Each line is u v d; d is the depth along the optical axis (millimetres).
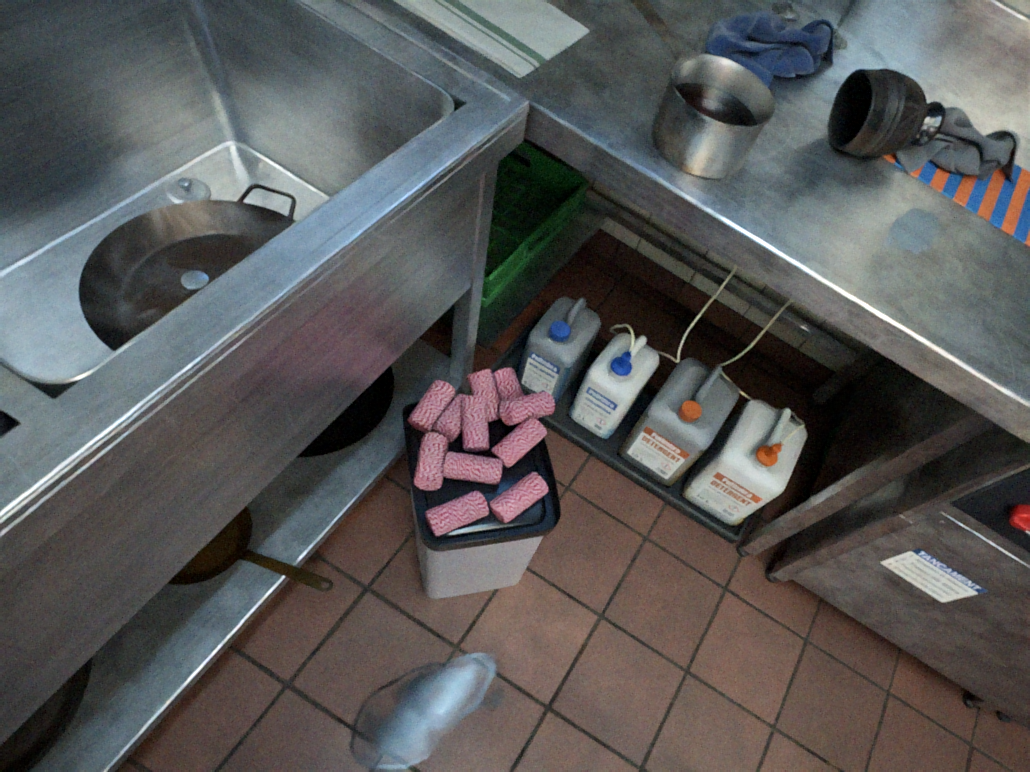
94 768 955
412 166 728
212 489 755
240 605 1105
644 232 1714
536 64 901
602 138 844
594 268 1949
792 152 960
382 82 842
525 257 1543
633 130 891
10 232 873
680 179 866
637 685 1402
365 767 1208
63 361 857
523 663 1365
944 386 851
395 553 1409
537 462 1113
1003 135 1015
